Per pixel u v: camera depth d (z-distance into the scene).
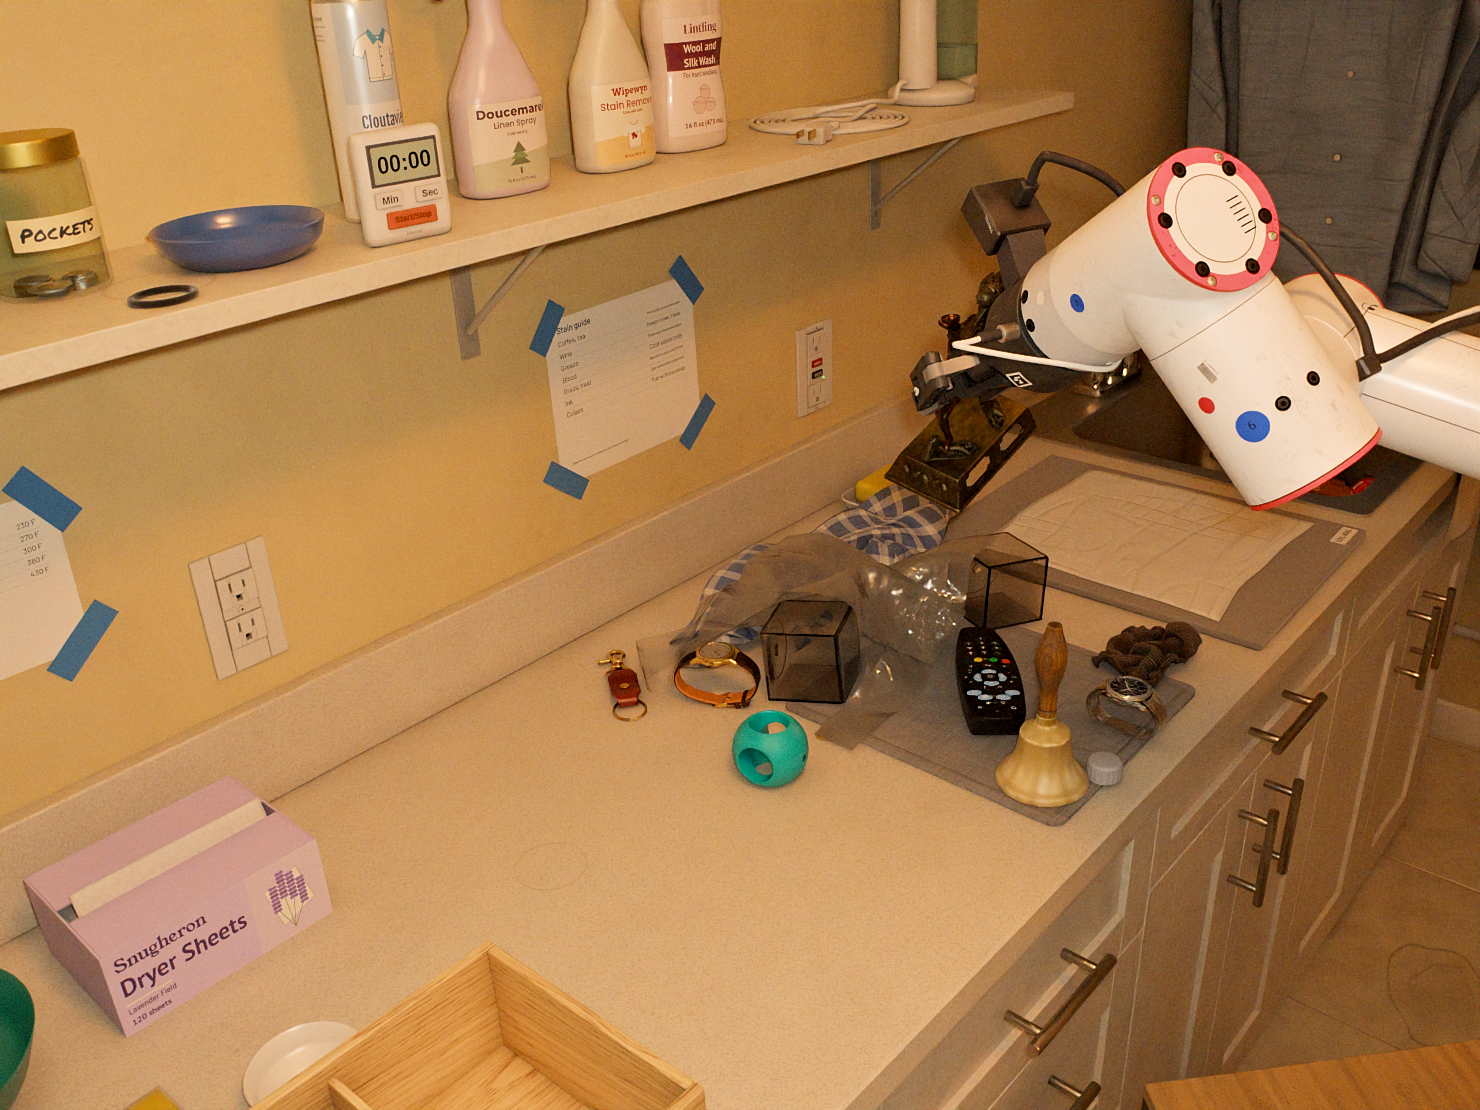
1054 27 1.862
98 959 0.906
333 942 1.020
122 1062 0.917
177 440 1.048
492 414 1.285
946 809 1.137
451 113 1.049
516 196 1.080
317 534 1.171
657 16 1.181
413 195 0.929
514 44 1.048
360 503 1.197
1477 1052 1.091
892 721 1.256
